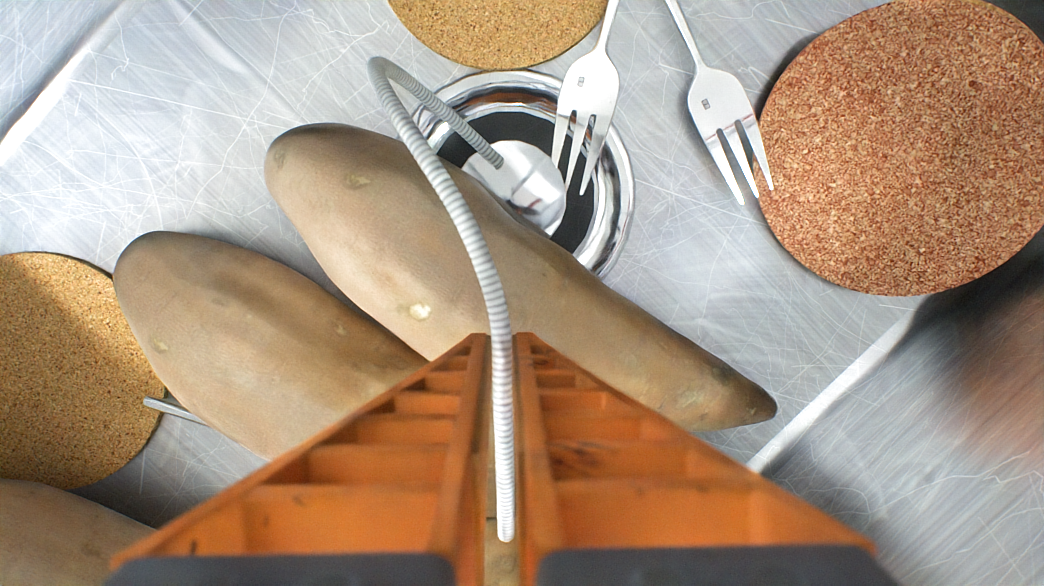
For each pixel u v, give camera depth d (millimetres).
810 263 266
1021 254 263
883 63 247
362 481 95
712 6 260
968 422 225
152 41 257
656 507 81
